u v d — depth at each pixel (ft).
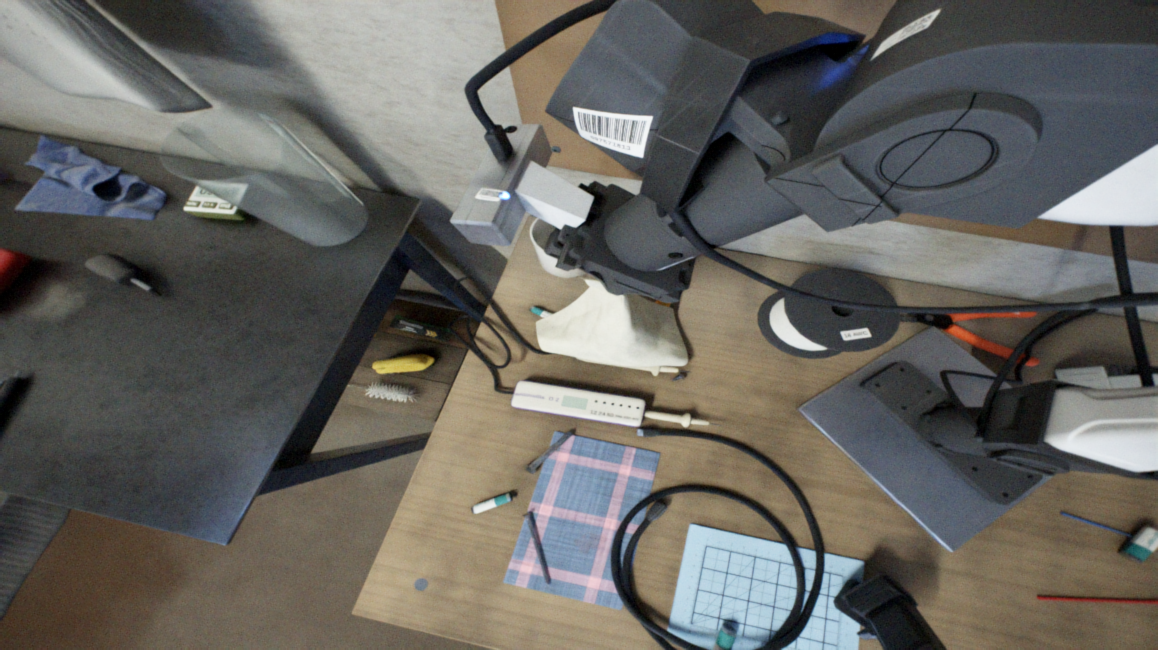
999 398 1.104
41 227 1.644
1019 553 1.294
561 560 1.280
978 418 1.200
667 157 0.454
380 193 1.705
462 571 1.274
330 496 3.873
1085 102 0.255
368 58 1.033
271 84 1.216
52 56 0.897
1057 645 1.209
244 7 0.951
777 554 1.284
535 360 1.516
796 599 1.228
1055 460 0.967
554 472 1.372
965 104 0.269
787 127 0.396
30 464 1.325
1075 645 1.209
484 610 1.238
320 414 1.859
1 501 3.854
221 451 1.340
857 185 0.349
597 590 1.252
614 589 1.253
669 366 1.454
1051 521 1.327
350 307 1.522
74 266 1.582
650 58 0.386
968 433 1.206
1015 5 0.255
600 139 0.486
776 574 1.264
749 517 1.330
